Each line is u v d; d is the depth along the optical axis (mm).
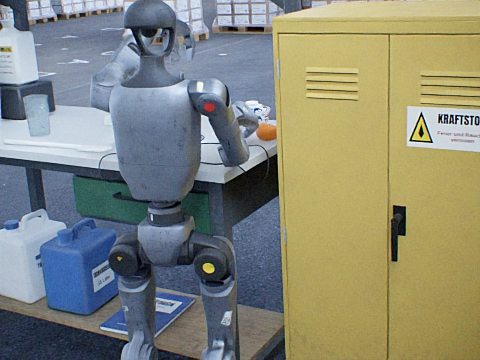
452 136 1764
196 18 12318
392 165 1859
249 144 2227
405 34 1762
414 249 1892
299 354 2161
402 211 1875
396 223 1846
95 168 2237
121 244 1937
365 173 1901
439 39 1717
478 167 1755
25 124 2667
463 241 1823
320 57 1873
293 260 2081
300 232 2045
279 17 1899
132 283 1981
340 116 1891
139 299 1993
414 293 1926
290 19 1885
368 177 1899
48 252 2639
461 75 1712
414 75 1769
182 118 1752
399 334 1981
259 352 2383
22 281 2748
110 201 2249
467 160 1763
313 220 2014
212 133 2386
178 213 1878
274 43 1925
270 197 2403
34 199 3070
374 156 1876
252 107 2356
